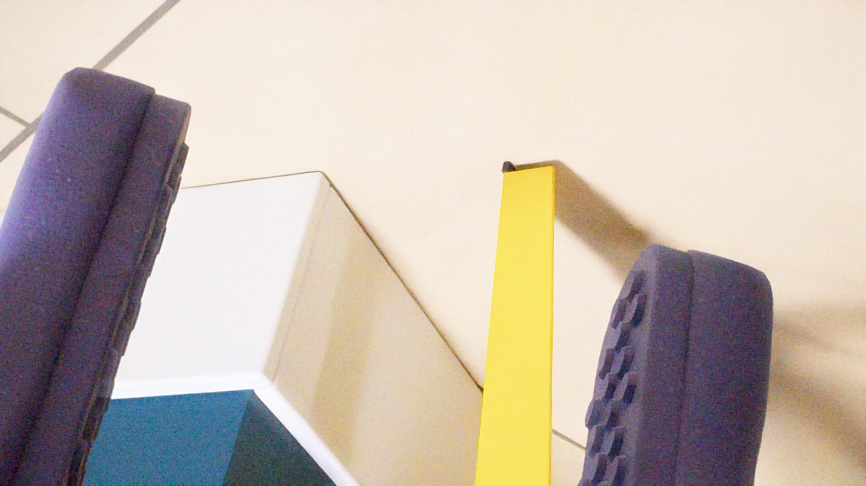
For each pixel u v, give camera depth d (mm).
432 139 906
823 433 1047
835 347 979
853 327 962
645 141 876
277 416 902
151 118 159
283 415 900
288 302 902
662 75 838
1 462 136
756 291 165
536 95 865
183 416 896
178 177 162
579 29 825
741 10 796
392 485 976
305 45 869
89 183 153
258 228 935
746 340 161
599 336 1014
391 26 847
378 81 880
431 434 1020
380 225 972
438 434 1027
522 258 872
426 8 833
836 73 815
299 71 885
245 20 863
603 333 1011
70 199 152
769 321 164
